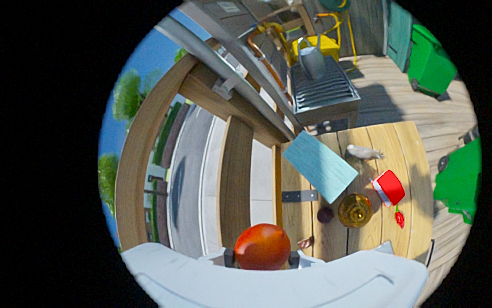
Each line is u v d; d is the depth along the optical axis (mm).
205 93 207
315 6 412
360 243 253
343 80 543
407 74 629
